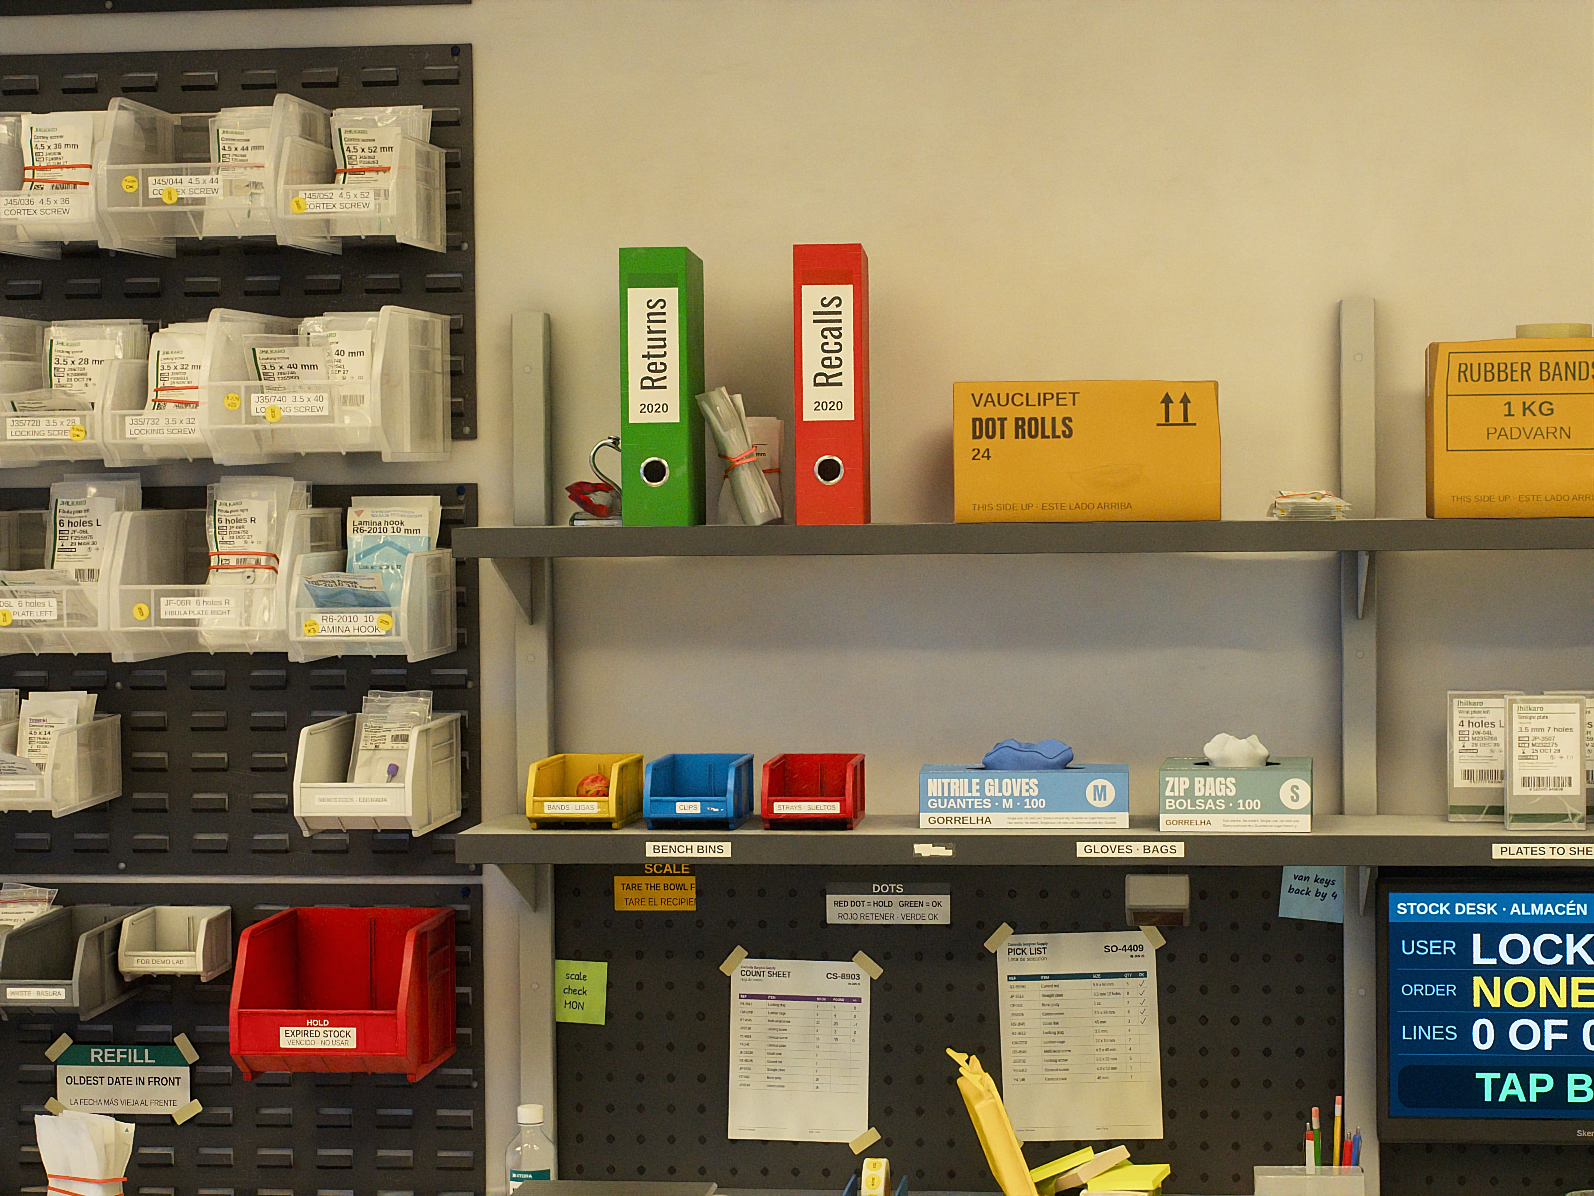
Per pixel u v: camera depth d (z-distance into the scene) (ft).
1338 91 13.583
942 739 13.836
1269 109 13.616
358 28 14.028
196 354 13.515
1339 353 13.612
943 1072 13.801
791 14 13.823
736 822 13.154
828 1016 13.843
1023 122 13.729
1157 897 12.728
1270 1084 13.651
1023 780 13.038
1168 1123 13.704
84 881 14.263
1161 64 13.660
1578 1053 13.240
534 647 13.850
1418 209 13.561
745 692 13.923
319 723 13.540
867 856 12.880
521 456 13.834
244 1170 14.202
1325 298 13.612
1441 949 13.289
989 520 12.859
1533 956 13.249
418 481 14.053
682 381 12.991
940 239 13.780
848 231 13.822
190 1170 14.229
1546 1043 13.253
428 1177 14.114
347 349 13.547
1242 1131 13.671
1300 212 13.614
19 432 13.291
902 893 13.796
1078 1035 13.729
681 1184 12.884
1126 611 13.737
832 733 13.887
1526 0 13.490
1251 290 13.644
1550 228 13.504
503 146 13.973
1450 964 13.286
